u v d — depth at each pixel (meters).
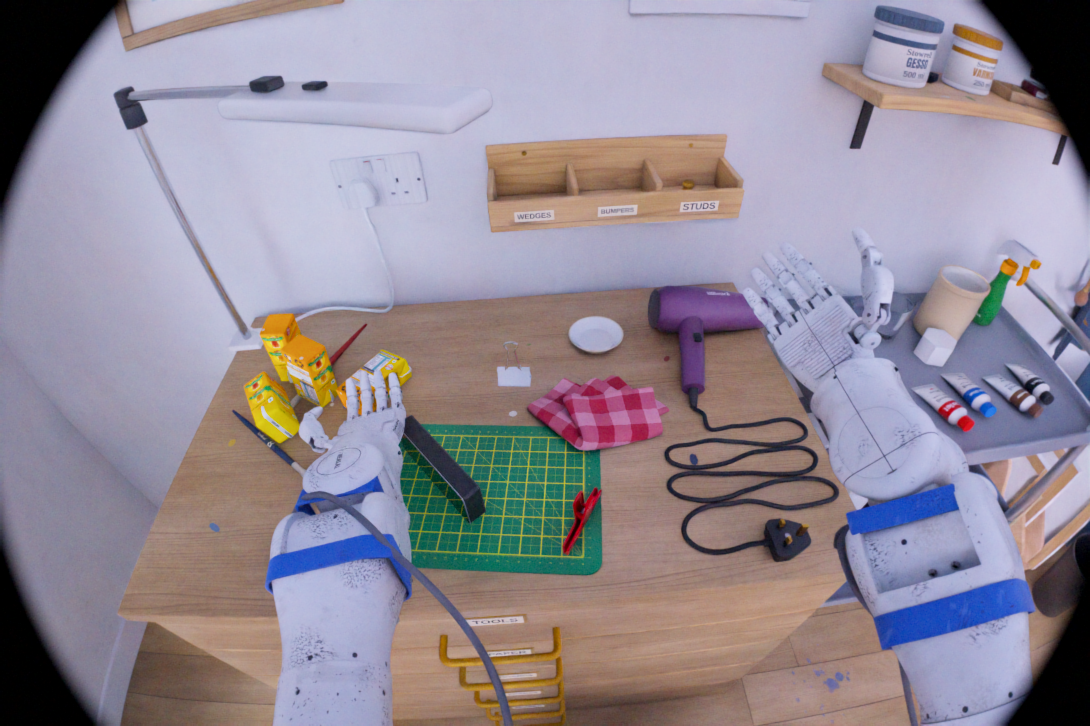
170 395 1.116
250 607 0.550
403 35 0.650
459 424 0.739
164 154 0.727
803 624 1.298
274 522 0.631
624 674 0.875
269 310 0.968
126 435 1.210
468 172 0.803
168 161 0.736
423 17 0.636
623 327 0.884
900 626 0.286
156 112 0.678
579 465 0.676
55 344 0.974
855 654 1.229
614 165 0.800
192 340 1.005
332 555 0.367
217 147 0.732
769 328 0.511
